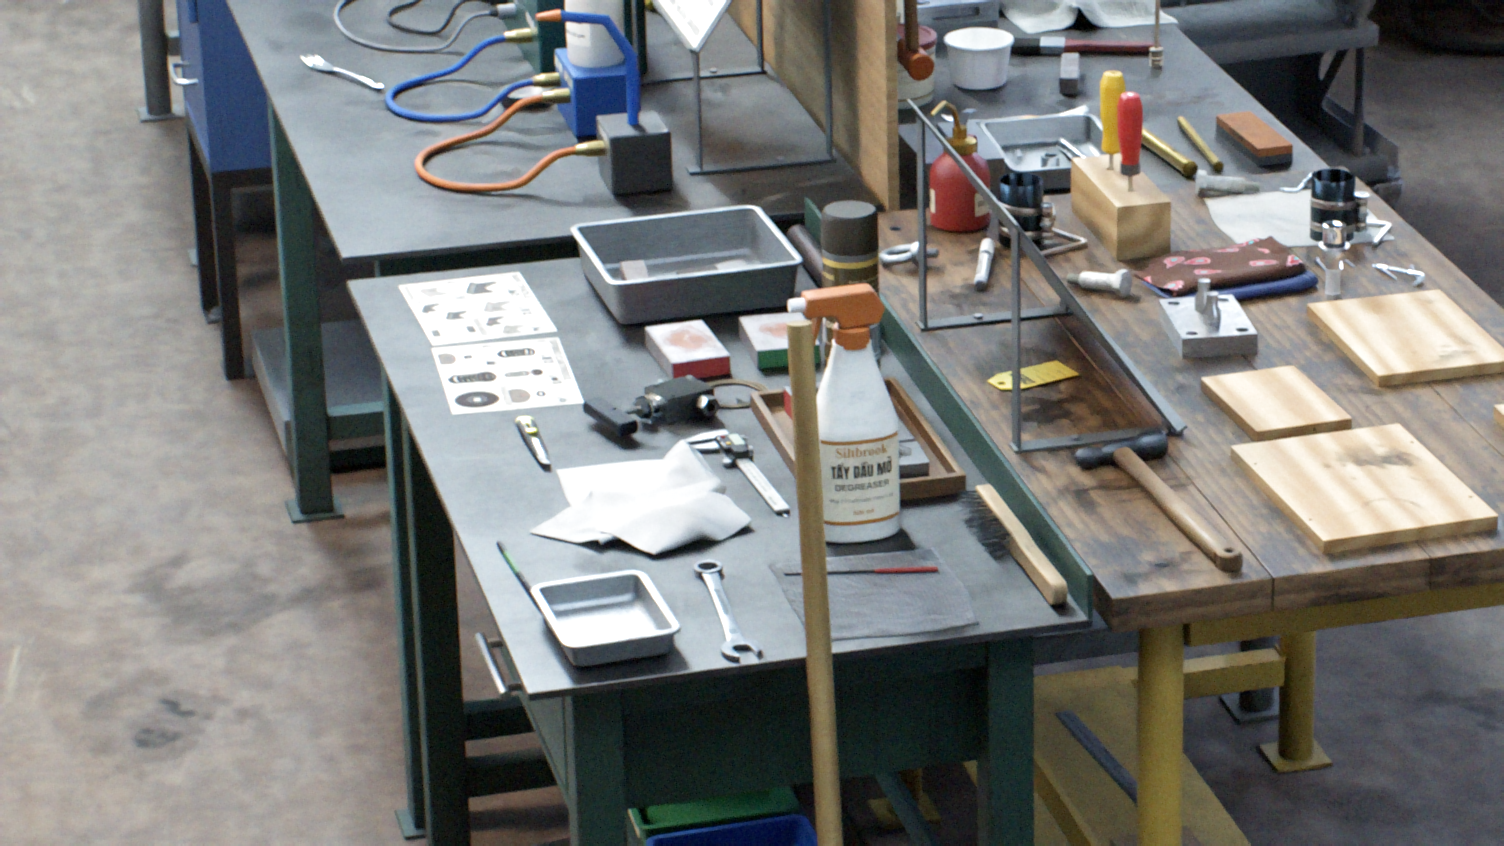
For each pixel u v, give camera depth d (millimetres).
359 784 5832
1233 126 5837
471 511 4682
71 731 5969
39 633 6257
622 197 5561
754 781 4497
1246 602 4499
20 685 6100
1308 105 8075
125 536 6576
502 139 5767
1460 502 4647
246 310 7458
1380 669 6195
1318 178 5444
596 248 5358
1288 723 5894
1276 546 4571
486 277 5342
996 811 4539
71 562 6486
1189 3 7957
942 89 6051
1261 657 5855
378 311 5232
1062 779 5508
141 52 8786
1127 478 4735
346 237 5411
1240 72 8049
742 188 5598
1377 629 6319
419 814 5696
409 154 5706
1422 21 9082
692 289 5202
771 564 4563
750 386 5020
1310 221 5436
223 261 7084
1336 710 6072
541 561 4564
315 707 6045
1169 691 4556
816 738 4357
